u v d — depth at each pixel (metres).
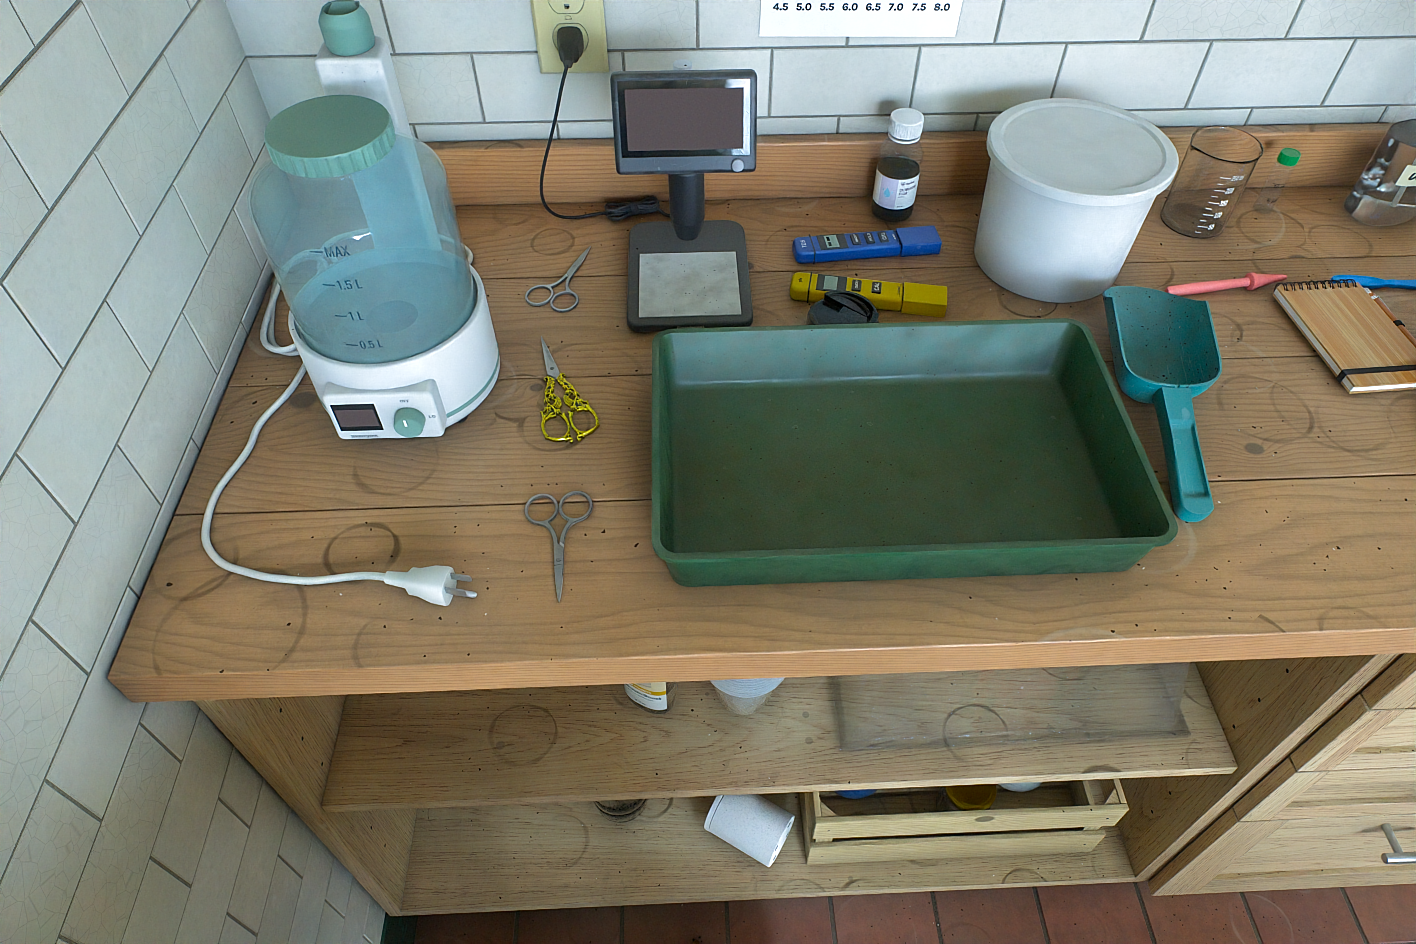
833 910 1.428
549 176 1.037
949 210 1.060
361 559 0.749
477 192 1.048
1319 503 0.790
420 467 0.811
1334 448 0.830
